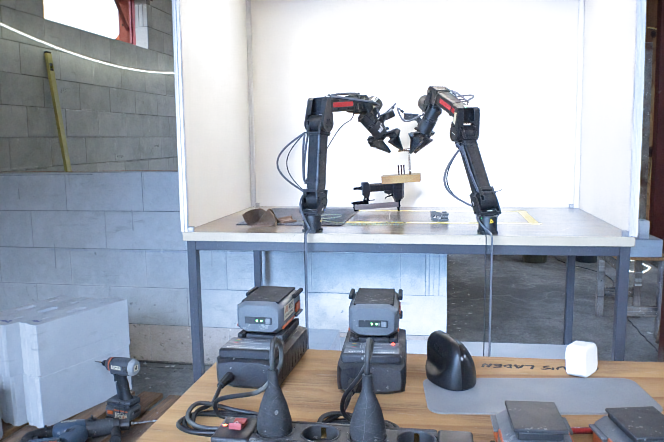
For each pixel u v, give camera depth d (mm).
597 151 2427
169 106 6153
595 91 2458
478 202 2040
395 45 2816
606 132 2295
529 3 2697
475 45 2758
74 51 4523
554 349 2760
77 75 4569
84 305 2516
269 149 2974
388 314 933
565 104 2727
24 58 3969
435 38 2783
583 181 2664
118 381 2364
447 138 2831
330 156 2930
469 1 2738
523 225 2236
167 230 3206
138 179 3198
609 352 3366
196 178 2319
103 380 2526
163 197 3188
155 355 3311
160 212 3200
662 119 5805
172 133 6230
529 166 2787
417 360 1027
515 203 2818
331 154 2928
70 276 3338
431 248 2068
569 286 2783
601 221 2312
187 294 3234
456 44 2771
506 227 2193
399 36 2808
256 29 2911
